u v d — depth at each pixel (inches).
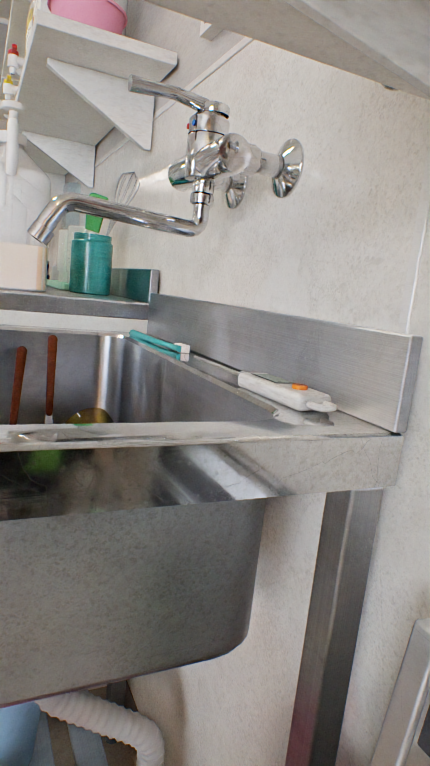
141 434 11.64
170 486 11.66
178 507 13.63
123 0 46.71
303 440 12.97
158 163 36.75
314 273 19.59
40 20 29.46
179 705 31.11
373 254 16.70
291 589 20.57
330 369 16.86
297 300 20.59
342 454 13.60
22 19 55.48
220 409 19.17
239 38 25.65
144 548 13.46
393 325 15.85
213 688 26.88
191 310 27.76
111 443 10.93
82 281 40.65
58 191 74.11
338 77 18.51
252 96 24.31
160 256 35.95
